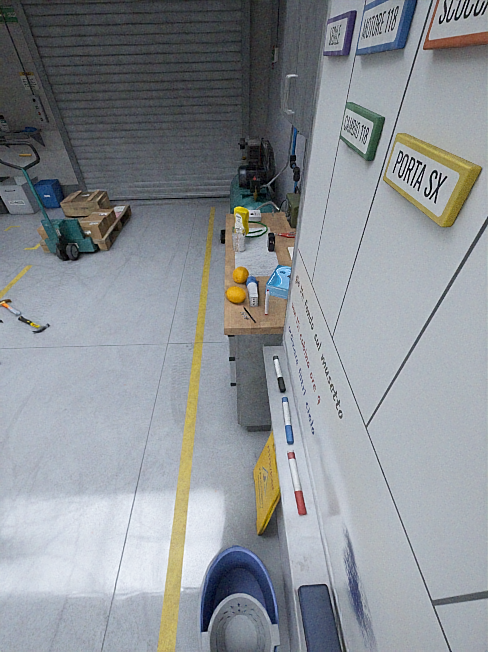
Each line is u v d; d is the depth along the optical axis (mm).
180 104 4036
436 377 228
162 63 3742
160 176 4661
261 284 1373
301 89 1105
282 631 1149
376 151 312
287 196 1874
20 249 3629
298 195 1855
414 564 265
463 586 207
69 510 1478
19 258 3457
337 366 453
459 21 184
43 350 2321
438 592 234
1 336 2452
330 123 452
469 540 200
